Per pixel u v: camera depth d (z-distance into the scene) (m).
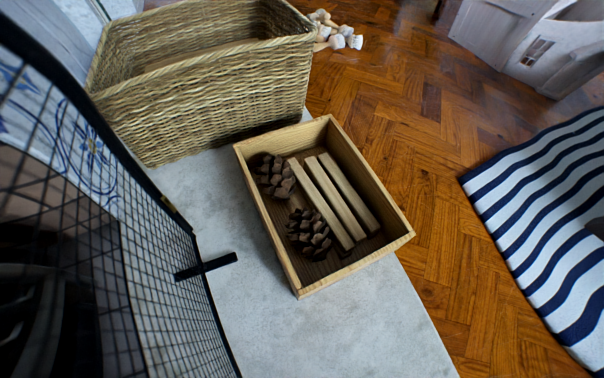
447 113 0.655
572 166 0.599
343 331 0.346
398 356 0.327
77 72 0.298
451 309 0.392
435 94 0.696
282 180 0.401
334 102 0.634
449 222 0.481
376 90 0.675
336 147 0.465
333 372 0.314
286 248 0.399
